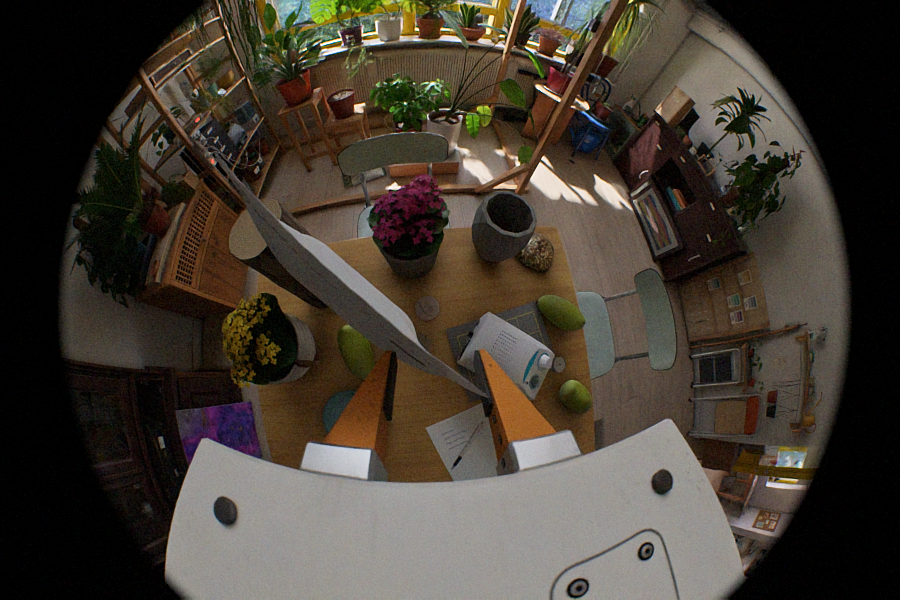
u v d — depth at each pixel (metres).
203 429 0.579
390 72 1.152
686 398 1.368
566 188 1.624
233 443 0.756
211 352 1.031
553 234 0.608
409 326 0.156
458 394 0.490
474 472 0.452
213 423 0.664
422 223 0.354
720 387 1.073
